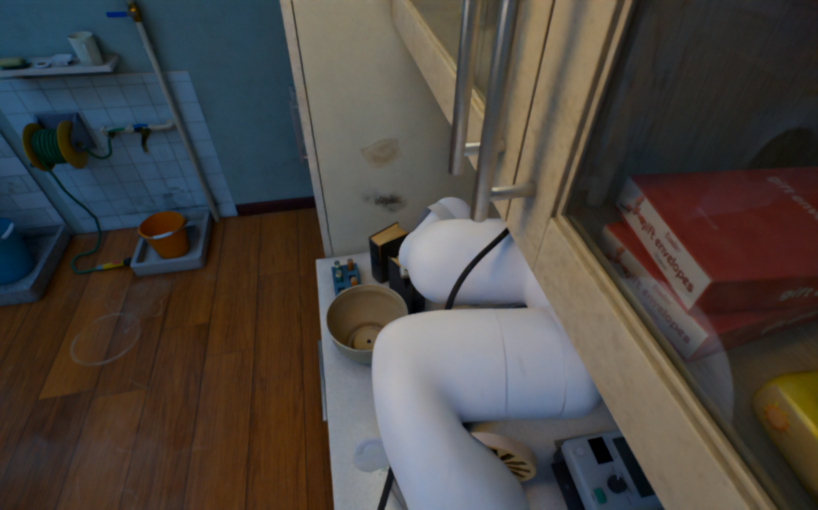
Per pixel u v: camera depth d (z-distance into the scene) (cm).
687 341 24.4
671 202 26.4
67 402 166.0
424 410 27.2
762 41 28.5
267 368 179.8
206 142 215.5
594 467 68.5
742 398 23.6
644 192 27.1
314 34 73.4
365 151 91.3
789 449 20.3
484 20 66.3
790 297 23.6
